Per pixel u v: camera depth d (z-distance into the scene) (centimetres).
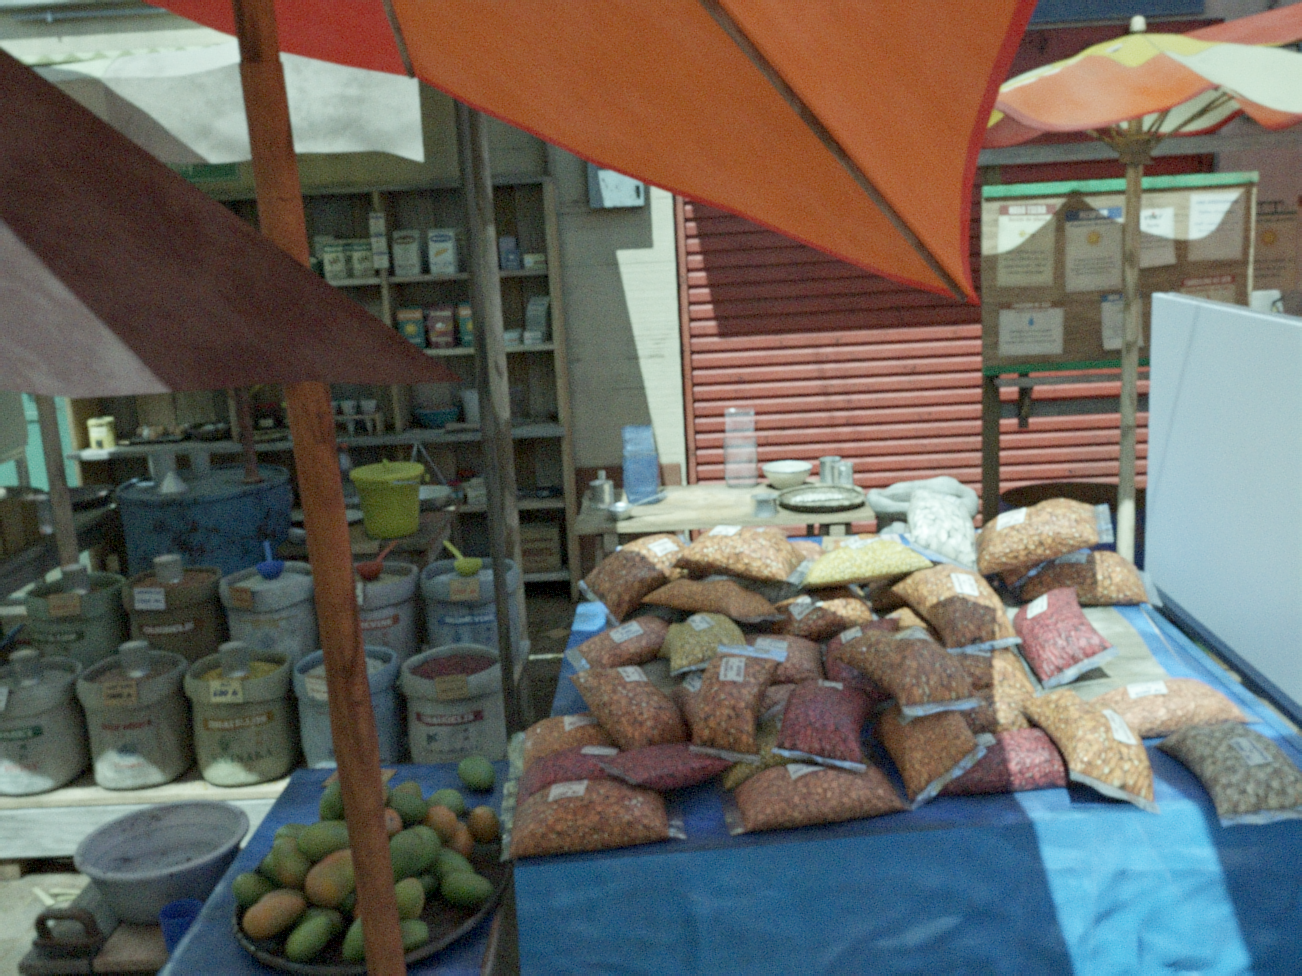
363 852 167.3
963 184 144.8
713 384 606.3
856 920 190.9
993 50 117.7
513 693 346.0
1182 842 187.5
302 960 183.5
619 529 408.9
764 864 190.1
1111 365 495.2
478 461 603.0
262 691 351.7
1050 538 245.5
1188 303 270.1
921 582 241.3
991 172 483.6
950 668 207.5
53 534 426.3
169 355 78.9
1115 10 555.4
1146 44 385.8
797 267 594.0
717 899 190.7
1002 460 610.0
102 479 598.1
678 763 205.1
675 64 175.1
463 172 316.8
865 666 215.6
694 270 595.2
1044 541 245.9
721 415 609.4
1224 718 210.6
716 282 595.0
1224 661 263.9
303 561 428.7
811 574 247.6
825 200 185.4
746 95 174.4
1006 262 488.9
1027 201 484.0
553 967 192.4
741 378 604.3
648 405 599.0
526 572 587.7
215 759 352.5
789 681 236.6
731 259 592.6
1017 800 195.3
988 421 503.7
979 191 584.4
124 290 79.6
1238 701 221.1
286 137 140.9
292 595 382.1
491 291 394.9
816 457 612.4
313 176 579.9
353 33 207.8
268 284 97.5
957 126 132.9
